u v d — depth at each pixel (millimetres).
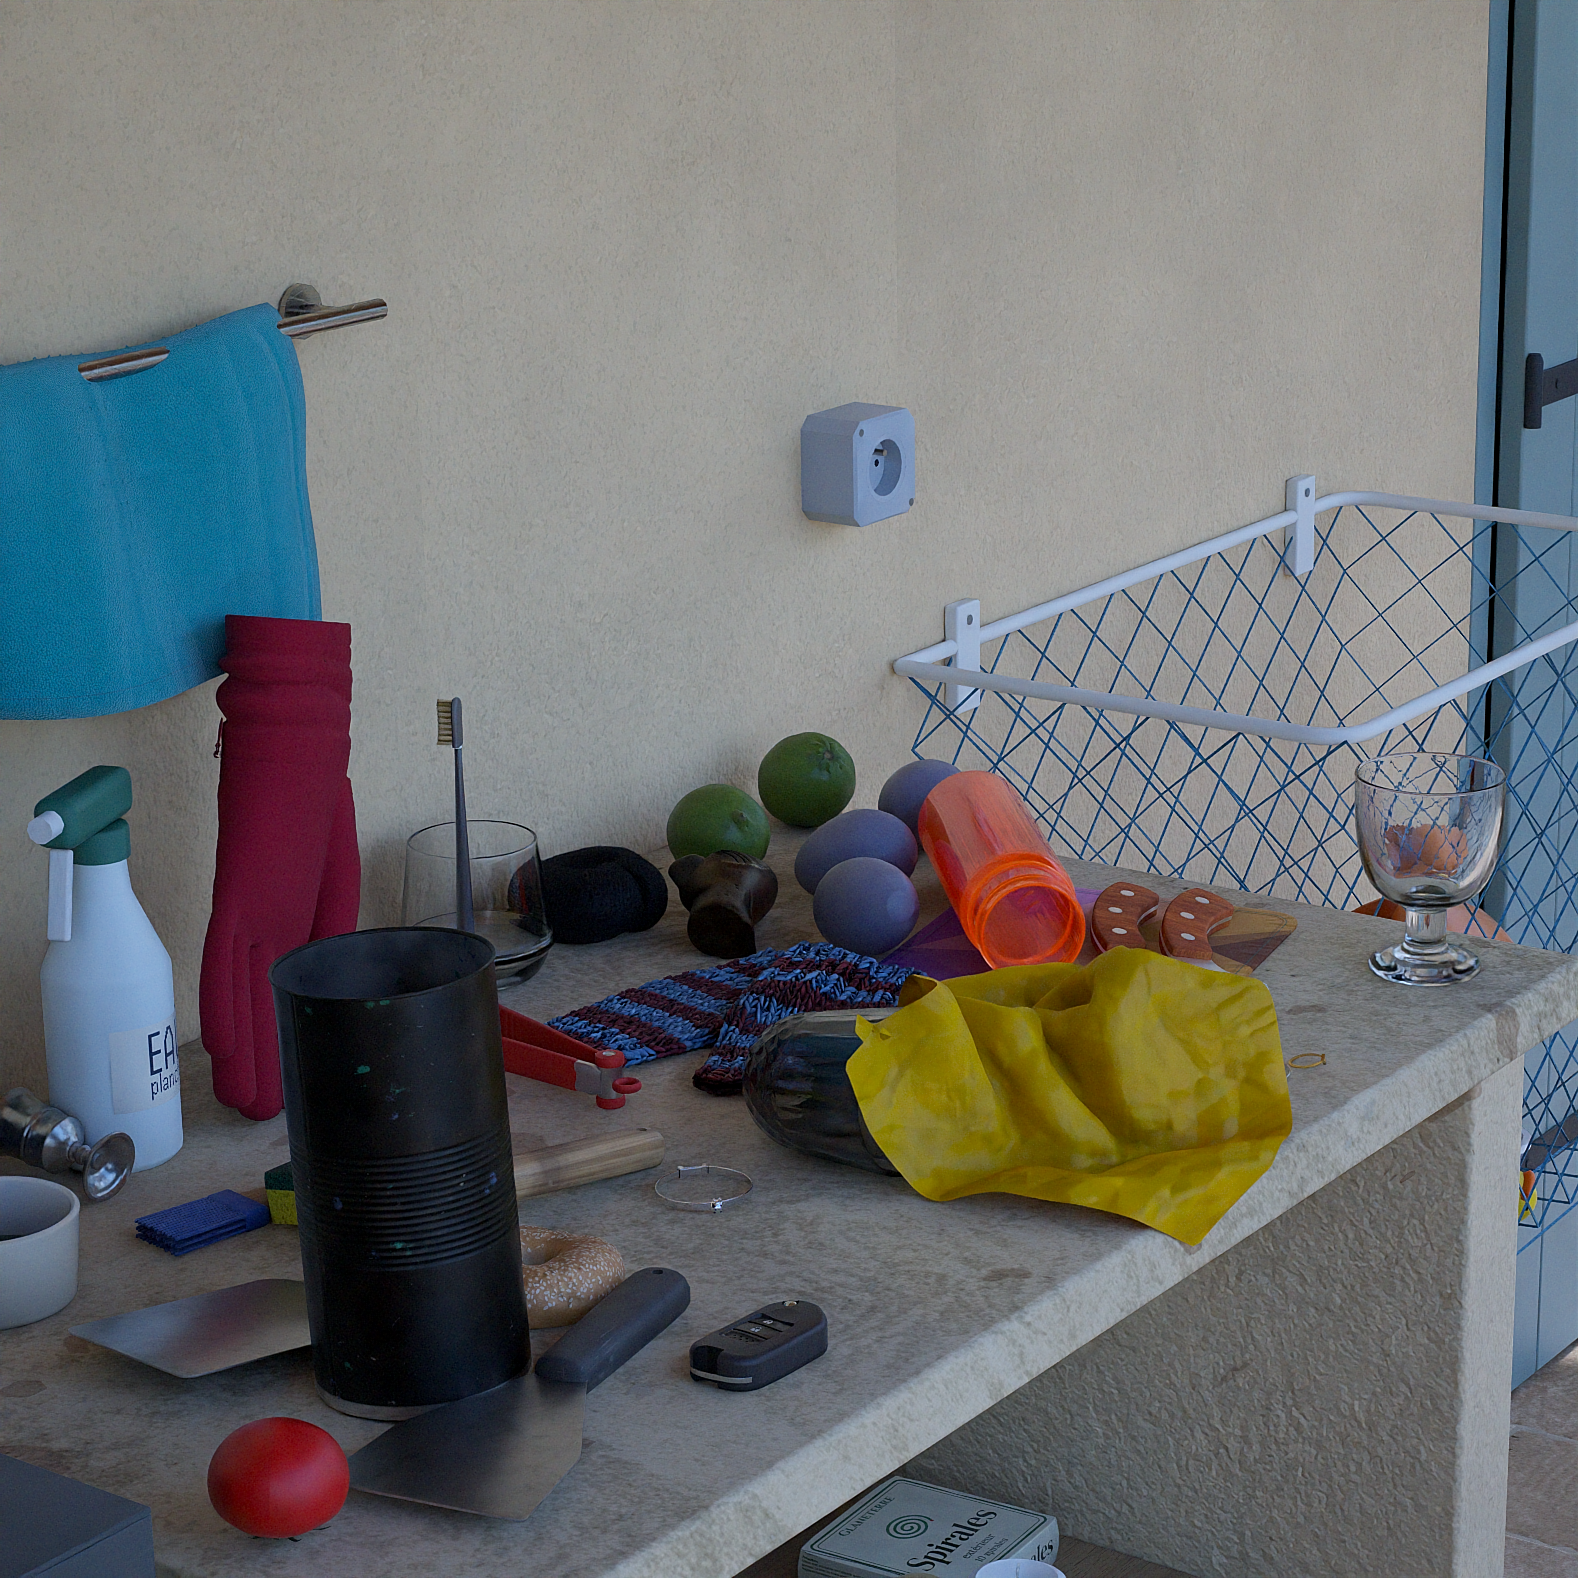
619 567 2512
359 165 2256
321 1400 1790
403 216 2293
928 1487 2582
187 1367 1778
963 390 2804
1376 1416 2416
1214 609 3151
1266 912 2428
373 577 2321
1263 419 3168
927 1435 1814
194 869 2235
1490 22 3383
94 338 2108
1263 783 3264
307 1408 1782
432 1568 1634
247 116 2176
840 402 2683
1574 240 3525
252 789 2082
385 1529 1668
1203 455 3098
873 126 2664
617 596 2515
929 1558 2487
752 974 2310
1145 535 3044
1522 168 3439
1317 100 3159
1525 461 3513
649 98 2462
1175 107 2981
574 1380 1779
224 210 2173
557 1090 2162
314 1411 1779
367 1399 1765
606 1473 1715
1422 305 3364
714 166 2527
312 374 2251
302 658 2087
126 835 2028
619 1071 2129
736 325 2573
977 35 2749
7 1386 1809
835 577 2710
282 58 2191
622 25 2429
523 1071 2165
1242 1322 2459
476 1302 1759
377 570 2323
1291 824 3316
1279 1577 2490
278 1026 1747
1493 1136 2351
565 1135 2098
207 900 2248
